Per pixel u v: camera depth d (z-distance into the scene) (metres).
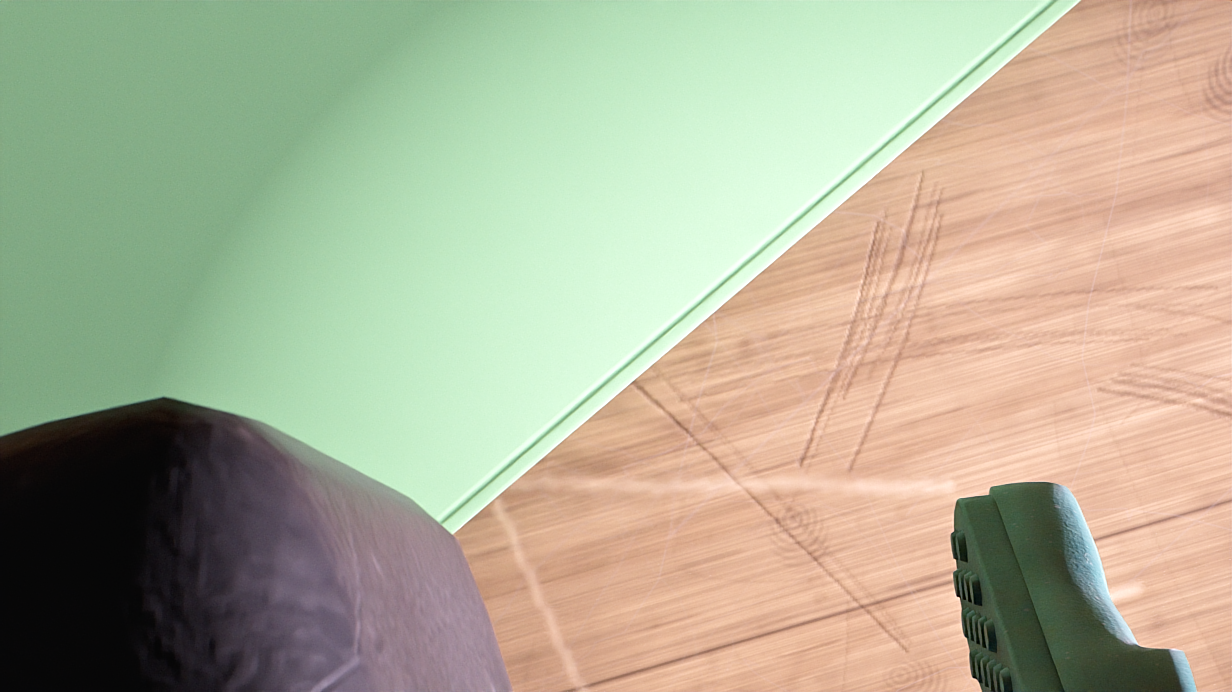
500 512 0.392
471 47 0.341
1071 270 0.397
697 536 0.404
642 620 0.409
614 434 0.390
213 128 0.338
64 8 0.324
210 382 0.356
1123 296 0.402
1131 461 0.419
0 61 0.326
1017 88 0.379
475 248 0.357
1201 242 0.401
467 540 0.393
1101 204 0.393
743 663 0.419
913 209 0.384
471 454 0.373
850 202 0.381
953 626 0.427
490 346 0.365
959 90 0.364
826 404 0.398
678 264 0.366
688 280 0.368
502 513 0.392
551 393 0.371
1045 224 0.392
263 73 0.336
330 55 0.337
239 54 0.333
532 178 0.353
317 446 0.366
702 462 0.397
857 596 0.418
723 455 0.398
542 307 0.364
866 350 0.395
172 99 0.334
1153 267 0.401
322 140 0.342
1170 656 0.200
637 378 0.386
